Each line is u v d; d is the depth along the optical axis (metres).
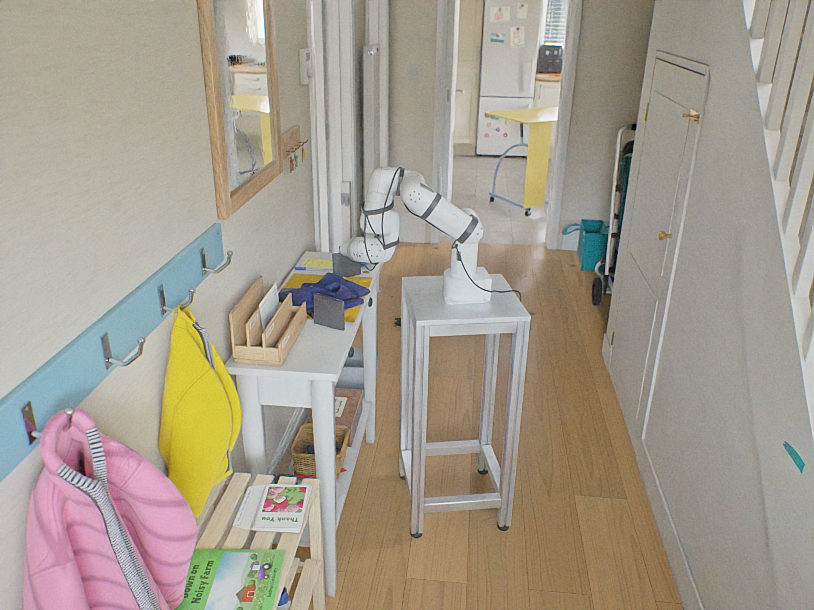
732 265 1.887
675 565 2.196
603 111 4.689
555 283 4.483
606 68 4.579
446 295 2.168
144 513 1.155
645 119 2.918
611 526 2.421
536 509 2.495
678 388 2.302
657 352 2.547
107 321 1.211
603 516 2.467
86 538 1.028
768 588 1.561
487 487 2.603
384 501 2.522
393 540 2.342
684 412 2.225
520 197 6.409
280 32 2.198
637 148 3.093
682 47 2.481
